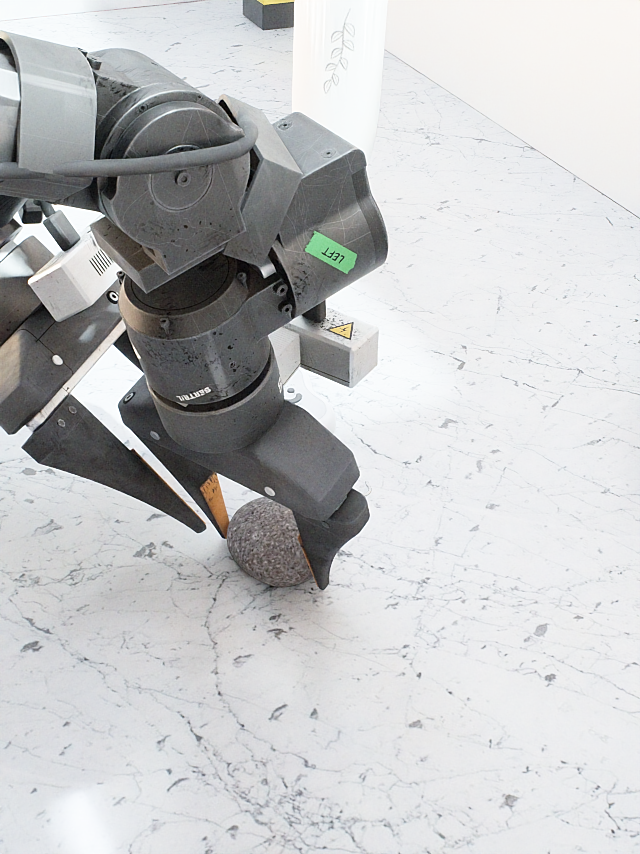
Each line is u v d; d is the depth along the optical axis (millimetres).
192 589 645
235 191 434
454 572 663
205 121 411
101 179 410
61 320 556
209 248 441
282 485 532
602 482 735
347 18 831
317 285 491
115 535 678
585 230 1025
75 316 607
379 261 508
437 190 1081
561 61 1098
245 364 496
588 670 607
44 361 574
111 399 789
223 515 658
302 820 527
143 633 616
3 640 609
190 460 609
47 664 597
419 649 614
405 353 850
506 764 556
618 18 1012
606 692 595
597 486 732
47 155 386
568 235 1016
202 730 566
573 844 522
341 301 908
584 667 608
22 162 381
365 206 489
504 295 925
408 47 1350
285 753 557
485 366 840
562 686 597
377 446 757
